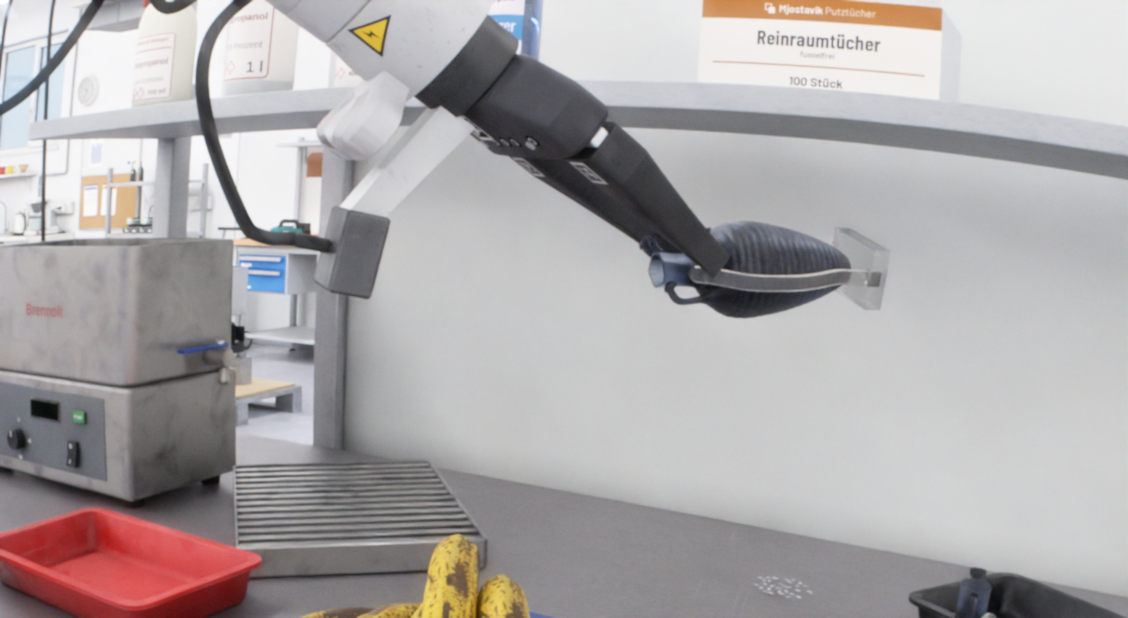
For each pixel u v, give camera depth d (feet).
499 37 1.698
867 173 3.801
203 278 3.902
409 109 3.363
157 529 3.235
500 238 4.473
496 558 3.621
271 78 3.820
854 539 4.149
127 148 28.999
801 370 4.085
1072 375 3.661
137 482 3.792
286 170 26.760
